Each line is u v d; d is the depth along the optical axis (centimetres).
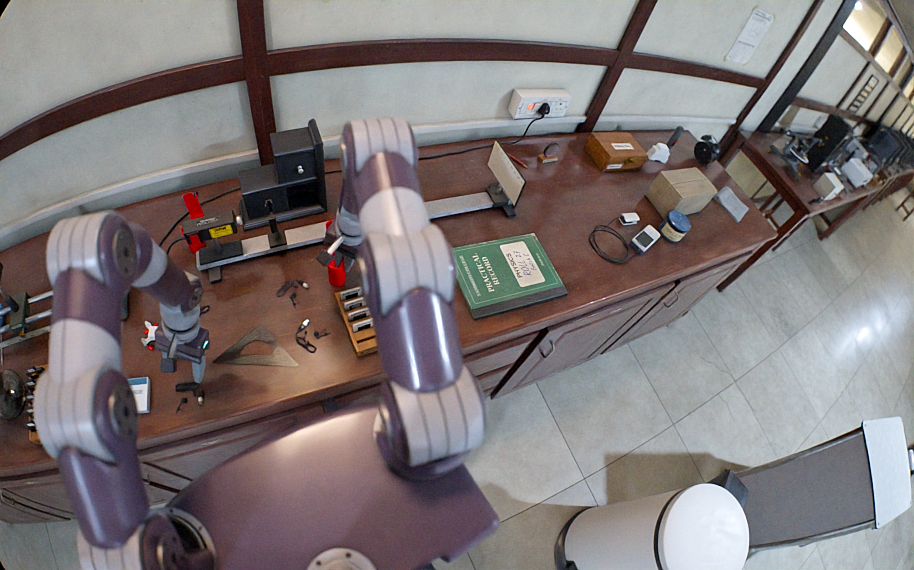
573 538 143.8
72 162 76.9
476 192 123.3
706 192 133.8
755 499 152.0
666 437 185.9
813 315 265.4
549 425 178.2
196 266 90.2
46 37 47.1
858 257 343.9
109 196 92.1
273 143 88.5
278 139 89.6
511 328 100.3
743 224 150.7
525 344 117.2
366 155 44.7
